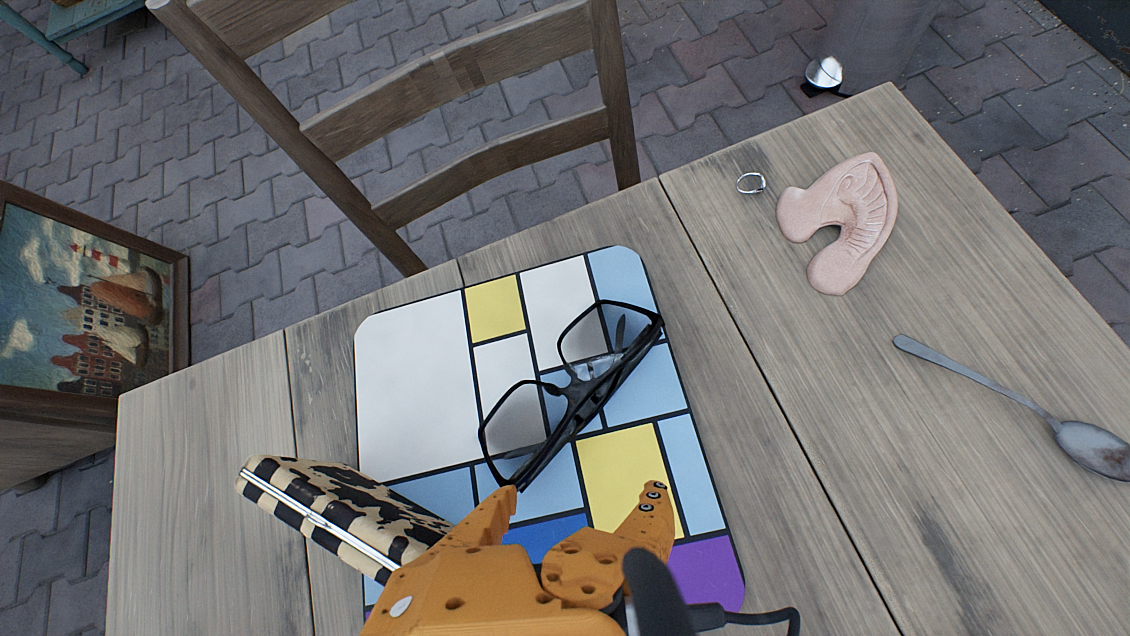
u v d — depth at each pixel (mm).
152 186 1667
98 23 1876
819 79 1222
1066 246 1008
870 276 330
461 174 603
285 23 411
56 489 1301
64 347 1105
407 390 366
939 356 298
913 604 263
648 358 337
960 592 261
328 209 1464
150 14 2074
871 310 322
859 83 1187
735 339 334
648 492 180
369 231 600
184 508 373
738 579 280
